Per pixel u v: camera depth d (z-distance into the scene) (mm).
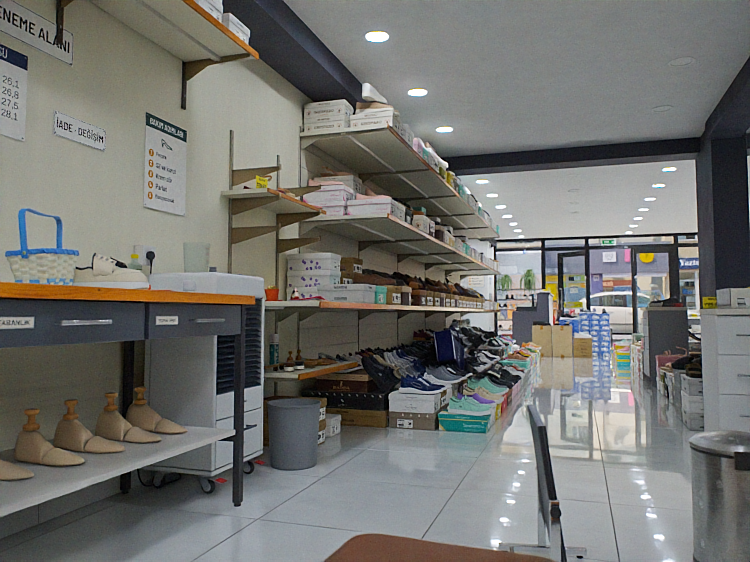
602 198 9051
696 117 5313
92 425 2401
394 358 4625
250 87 3626
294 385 4110
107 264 1940
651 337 6237
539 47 3921
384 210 4058
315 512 2273
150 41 2774
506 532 2068
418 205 6959
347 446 3400
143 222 2706
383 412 3950
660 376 5717
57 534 2043
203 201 3146
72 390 2309
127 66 2628
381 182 5740
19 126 2104
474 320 13111
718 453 1707
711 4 3373
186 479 2721
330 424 3644
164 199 2839
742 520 1661
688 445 3440
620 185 8133
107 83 2513
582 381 6683
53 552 1890
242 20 3248
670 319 6192
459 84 4556
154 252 2699
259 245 3692
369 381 4048
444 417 3852
